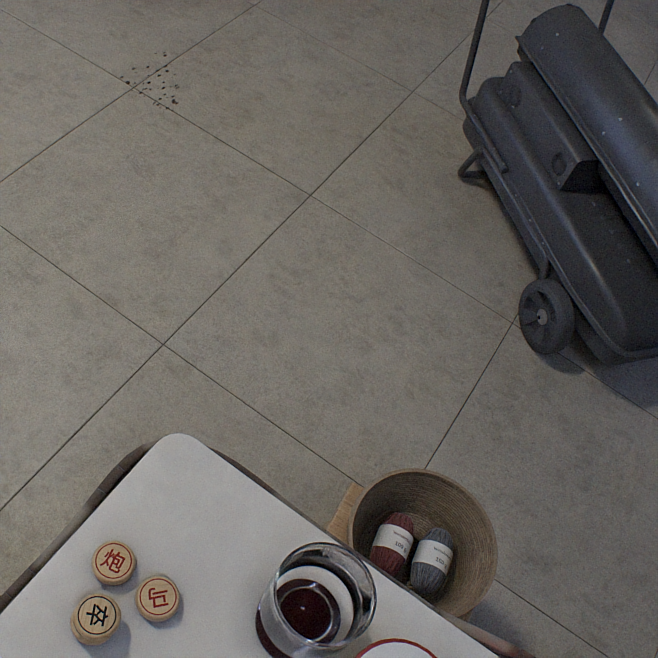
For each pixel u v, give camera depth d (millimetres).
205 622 646
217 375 1627
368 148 2117
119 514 692
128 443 1507
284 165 2028
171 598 641
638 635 1404
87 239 1791
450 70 2400
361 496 1153
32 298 1673
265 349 1682
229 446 1535
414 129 2196
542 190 1746
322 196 1980
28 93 2057
